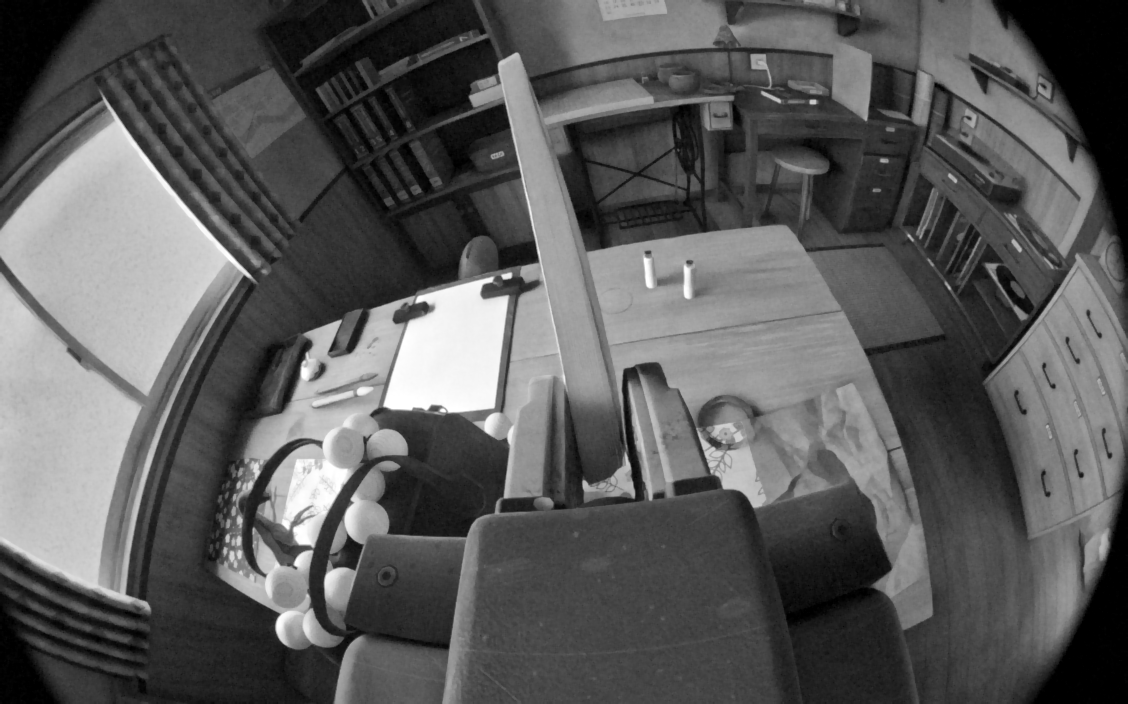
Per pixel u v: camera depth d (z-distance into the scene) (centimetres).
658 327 55.3
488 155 143.7
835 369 41.6
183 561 52.3
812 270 51.6
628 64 120.8
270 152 93.5
